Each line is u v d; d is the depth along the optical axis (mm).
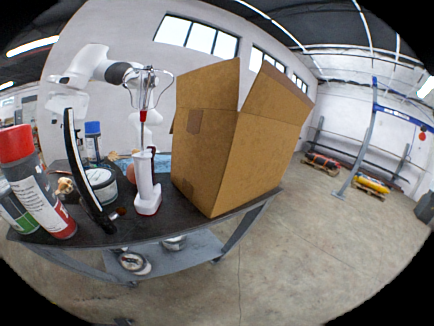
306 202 1616
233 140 188
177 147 327
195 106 244
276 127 246
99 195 219
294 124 299
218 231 1090
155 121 826
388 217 730
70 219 138
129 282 362
